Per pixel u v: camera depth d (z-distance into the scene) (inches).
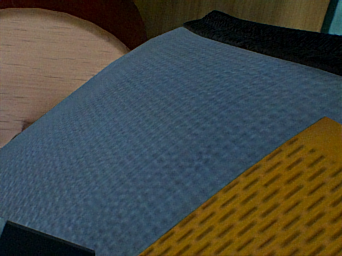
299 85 4.08
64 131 6.12
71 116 6.49
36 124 7.58
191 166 3.87
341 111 3.58
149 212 3.75
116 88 6.27
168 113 4.65
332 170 3.20
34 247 2.80
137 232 3.68
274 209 3.21
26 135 7.40
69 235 4.04
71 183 4.67
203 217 3.45
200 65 5.41
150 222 3.68
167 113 4.66
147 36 22.28
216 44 6.15
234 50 5.60
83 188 4.44
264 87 4.25
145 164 4.17
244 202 3.36
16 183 5.66
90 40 17.81
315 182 3.19
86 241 3.89
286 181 3.31
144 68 6.34
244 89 4.35
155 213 3.71
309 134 3.52
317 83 4.01
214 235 3.30
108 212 3.99
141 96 5.48
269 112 3.91
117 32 18.56
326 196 3.08
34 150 6.26
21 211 4.88
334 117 3.56
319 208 3.04
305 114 3.71
